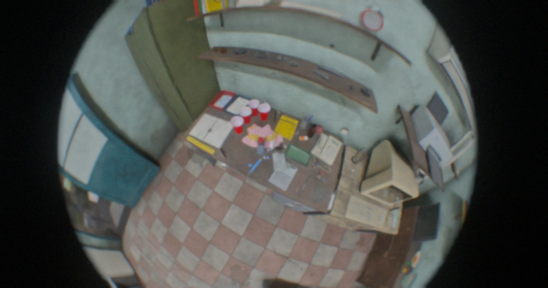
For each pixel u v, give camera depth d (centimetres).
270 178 80.9
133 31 28.7
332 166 86.8
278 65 57.6
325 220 122.4
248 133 99.0
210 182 151.5
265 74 87.3
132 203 110.9
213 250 109.5
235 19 55.3
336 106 80.3
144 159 120.7
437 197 42.3
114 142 70.0
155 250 91.5
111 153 68.7
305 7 27.7
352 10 26.9
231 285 86.6
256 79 94.9
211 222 126.9
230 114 107.5
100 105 44.4
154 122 134.9
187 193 141.7
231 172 159.5
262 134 94.1
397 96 46.0
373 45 35.5
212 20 58.4
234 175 157.7
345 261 99.3
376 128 72.7
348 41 42.4
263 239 120.8
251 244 117.3
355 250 105.2
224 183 152.0
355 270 88.4
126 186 98.3
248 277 94.9
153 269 71.7
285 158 89.4
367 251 100.6
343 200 74.3
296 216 134.5
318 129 95.3
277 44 63.4
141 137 119.9
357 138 91.0
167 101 104.3
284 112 110.9
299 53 62.8
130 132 99.7
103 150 55.9
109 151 64.9
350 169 85.6
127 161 94.8
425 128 29.0
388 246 72.4
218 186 149.6
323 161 88.8
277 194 92.2
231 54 66.1
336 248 110.9
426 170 26.6
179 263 91.3
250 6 32.5
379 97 55.4
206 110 111.3
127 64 59.3
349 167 86.4
